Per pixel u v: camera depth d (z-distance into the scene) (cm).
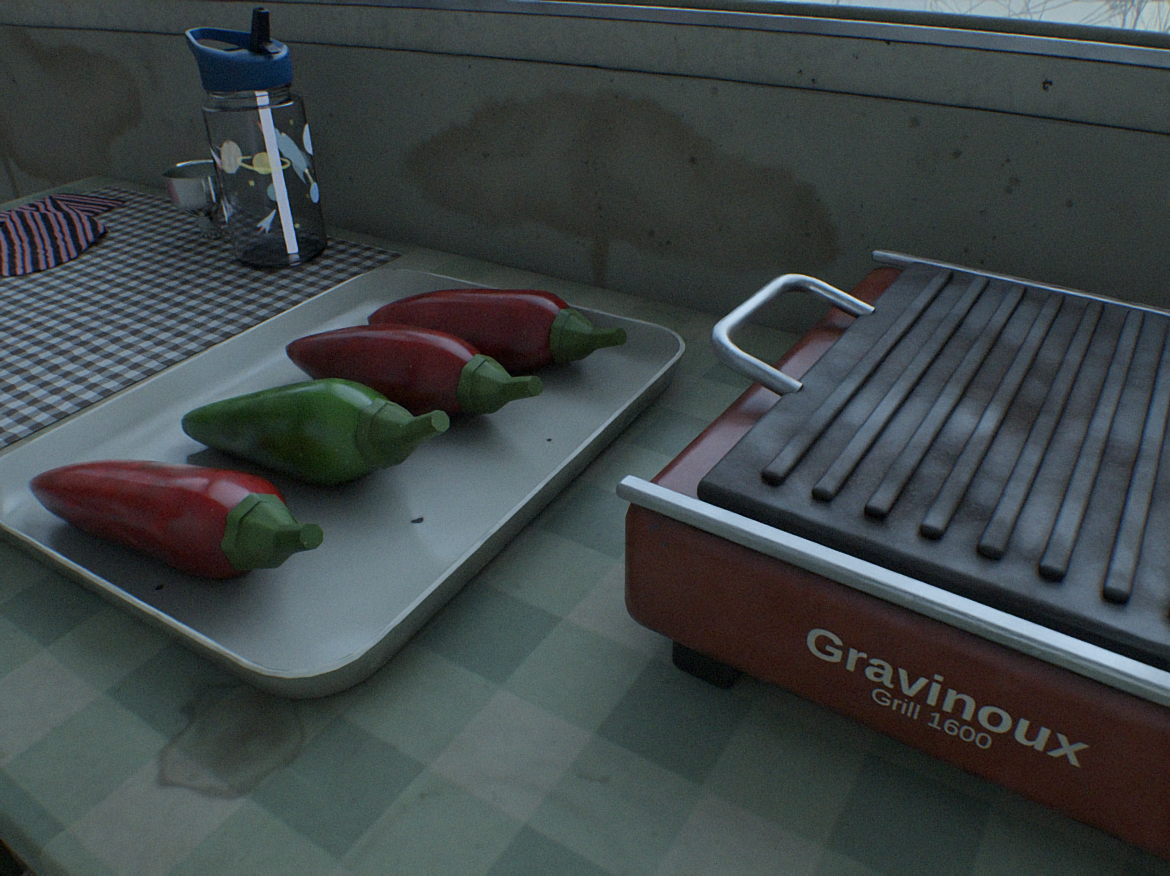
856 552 25.1
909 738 25.5
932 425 29.2
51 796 27.3
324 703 30.6
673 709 30.2
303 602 34.5
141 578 35.8
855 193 49.4
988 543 24.0
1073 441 28.9
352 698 30.8
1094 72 41.0
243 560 33.1
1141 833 22.3
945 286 39.9
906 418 30.3
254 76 57.5
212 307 59.3
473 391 43.2
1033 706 22.5
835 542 25.3
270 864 25.4
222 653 29.4
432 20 60.2
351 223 73.2
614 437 43.4
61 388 50.1
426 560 36.5
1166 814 21.6
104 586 32.3
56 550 37.3
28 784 27.7
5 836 27.9
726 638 28.1
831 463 28.1
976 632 22.5
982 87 44.0
